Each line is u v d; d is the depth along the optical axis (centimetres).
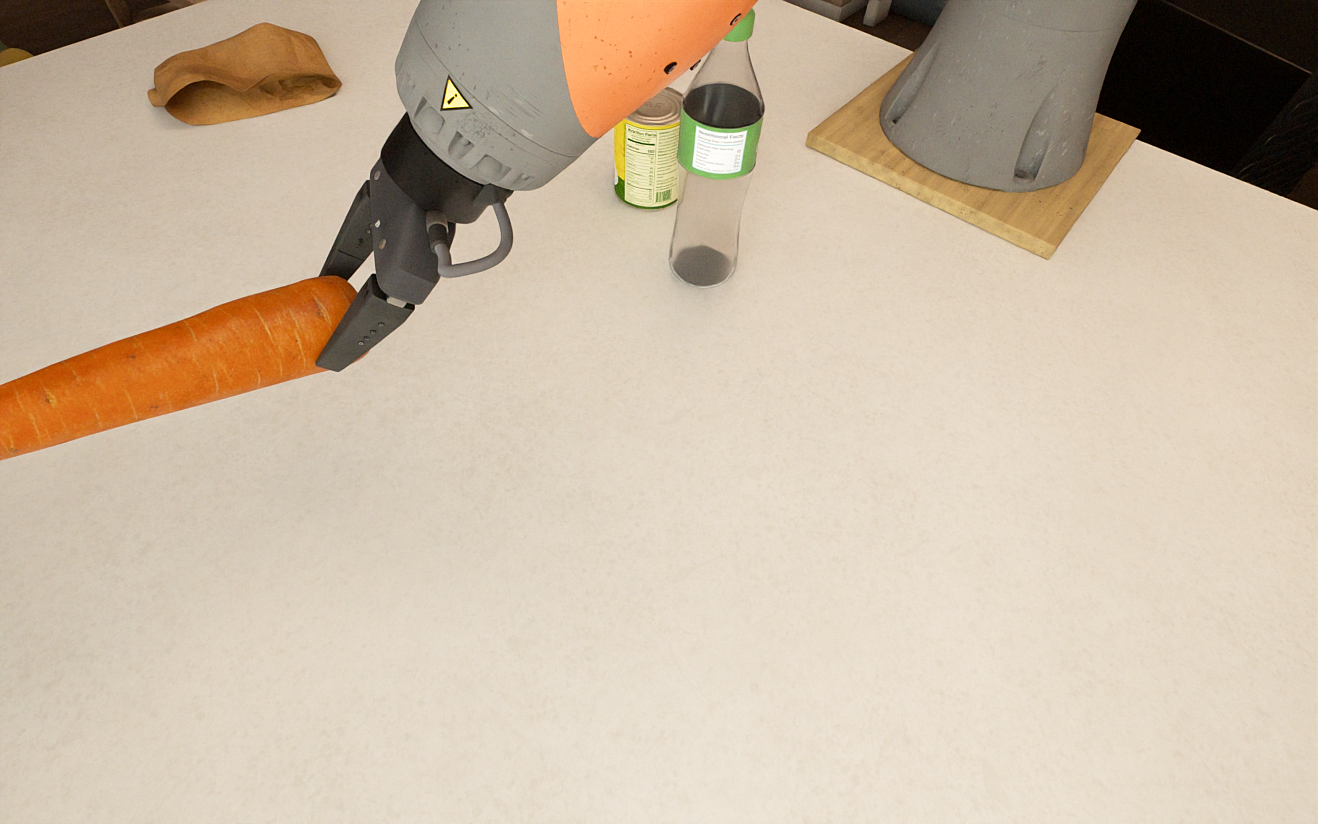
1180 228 76.6
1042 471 56.1
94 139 76.1
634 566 49.4
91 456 52.5
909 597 49.0
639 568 49.3
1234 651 47.9
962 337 64.7
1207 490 55.8
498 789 40.6
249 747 41.2
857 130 81.9
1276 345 66.3
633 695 44.1
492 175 35.1
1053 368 63.0
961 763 42.7
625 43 29.6
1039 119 72.1
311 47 86.2
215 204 70.6
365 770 40.8
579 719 43.1
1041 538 52.4
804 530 51.8
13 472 51.3
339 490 51.8
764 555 50.4
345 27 94.0
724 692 44.5
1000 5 66.5
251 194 71.9
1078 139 74.7
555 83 31.0
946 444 57.2
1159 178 82.3
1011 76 69.3
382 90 85.1
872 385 60.6
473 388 58.2
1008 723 44.2
